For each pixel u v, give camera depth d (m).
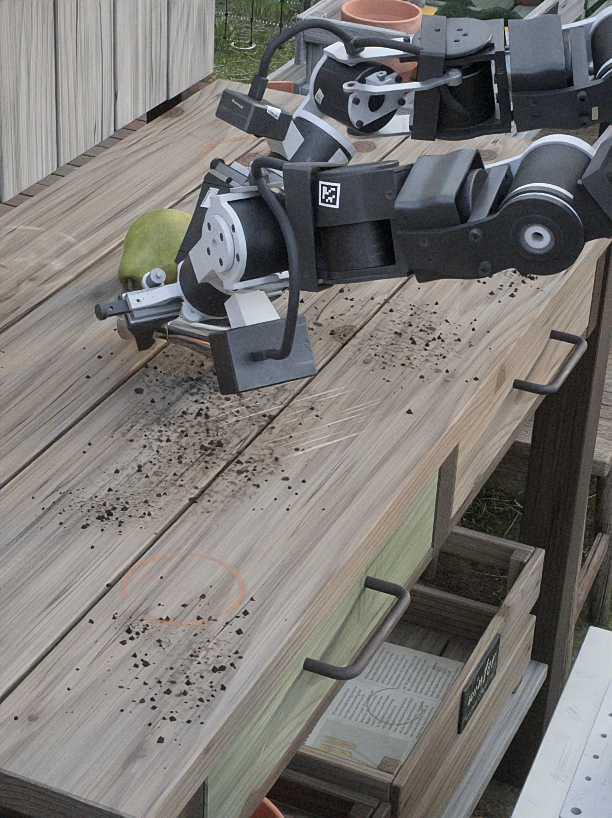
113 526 1.212
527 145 1.875
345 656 1.308
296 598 1.149
